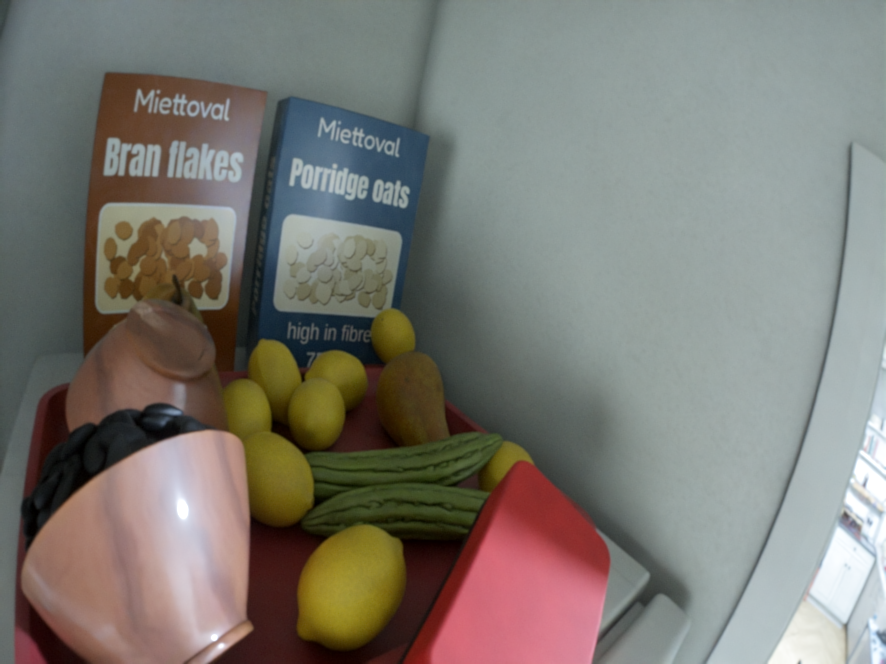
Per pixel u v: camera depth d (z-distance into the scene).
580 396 0.477
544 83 0.486
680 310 0.374
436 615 0.205
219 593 0.161
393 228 0.554
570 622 0.220
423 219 0.688
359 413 0.509
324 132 0.468
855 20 0.133
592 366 0.463
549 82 0.480
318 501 0.347
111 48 0.387
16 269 0.396
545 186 0.501
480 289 0.597
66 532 0.118
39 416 0.276
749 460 0.314
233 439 0.190
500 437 0.395
